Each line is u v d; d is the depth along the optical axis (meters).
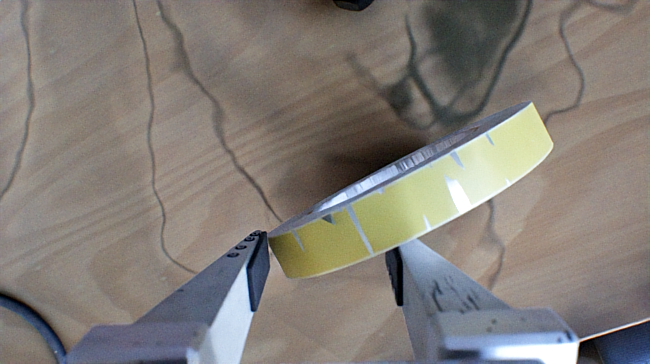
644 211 0.228
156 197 0.277
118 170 0.280
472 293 0.108
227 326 0.112
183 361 0.085
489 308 0.100
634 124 0.224
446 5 0.233
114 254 0.288
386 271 0.256
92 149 0.282
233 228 0.270
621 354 0.274
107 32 0.270
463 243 0.246
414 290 0.116
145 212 0.280
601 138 0.227
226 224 0.271
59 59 0.278
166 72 0.266
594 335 0.239
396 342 0.260
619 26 0.220
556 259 0.238
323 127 0.253
